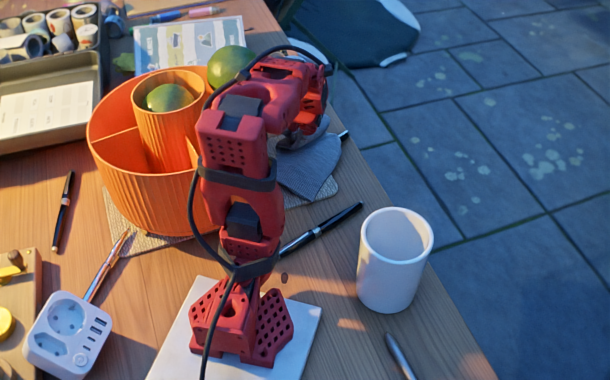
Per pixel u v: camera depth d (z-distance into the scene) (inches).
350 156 29.85
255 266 20.28
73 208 27.08
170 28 34.68
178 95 23.18
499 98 81.05
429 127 76.04
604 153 72.99
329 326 22.78
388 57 86.92
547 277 58.85
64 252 25.17
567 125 77.02
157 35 34.46
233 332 18.46
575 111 79.40
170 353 21.32
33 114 29.01
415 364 21.57
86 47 33.37
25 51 31.41
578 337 53.56
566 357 52.05
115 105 25.99
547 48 91.43
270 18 39.94
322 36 89.70
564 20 98.67
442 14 98.27
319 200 27.64
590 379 50.29
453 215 65.09
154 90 23.39
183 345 21.58
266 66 20.15
